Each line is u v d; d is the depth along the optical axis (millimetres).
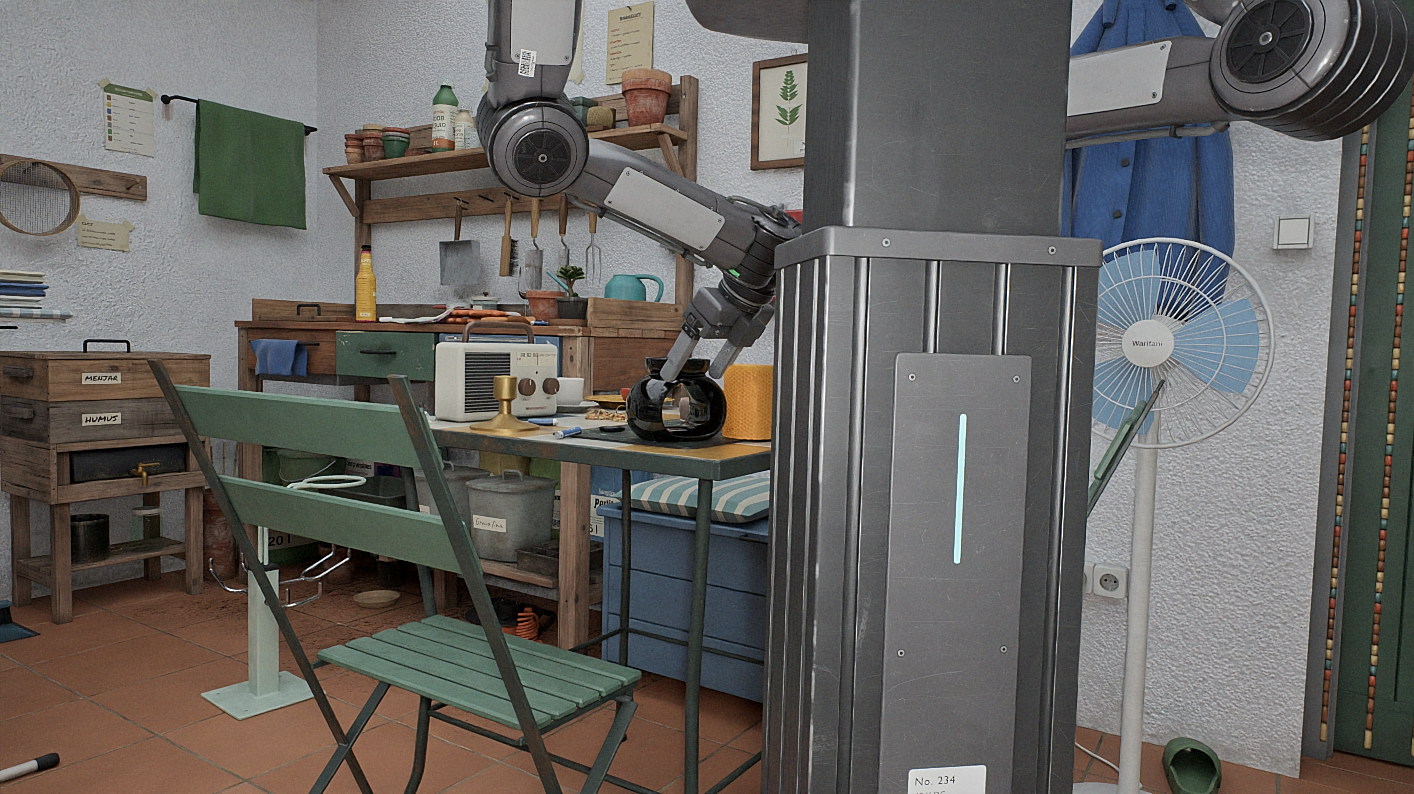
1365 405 1876
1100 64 695
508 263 2808
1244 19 573
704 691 2176
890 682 490
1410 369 1833
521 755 1819
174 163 3047
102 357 2567
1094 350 501
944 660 494
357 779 1216
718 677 1997
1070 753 514
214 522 2990
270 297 3362
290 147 3297
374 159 3085
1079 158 1902
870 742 492
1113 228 1852
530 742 913
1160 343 1471
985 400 489
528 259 2785
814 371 496
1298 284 1778
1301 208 1771
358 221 3271
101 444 2581
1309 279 1767
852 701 490
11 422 2605
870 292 476
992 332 495
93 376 2553
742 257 973
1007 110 498
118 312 2927
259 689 2048
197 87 3098
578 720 1995
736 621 1966
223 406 934
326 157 3457
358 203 3267
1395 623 1862
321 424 849
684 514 2030
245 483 994
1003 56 496
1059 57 502
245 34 3229
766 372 1207
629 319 2302
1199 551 1889
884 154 488
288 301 3064
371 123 3303
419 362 2439
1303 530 1788
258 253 3314
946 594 492
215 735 1872
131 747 1809
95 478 2593
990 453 491
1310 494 1780
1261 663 1835
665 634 2073
